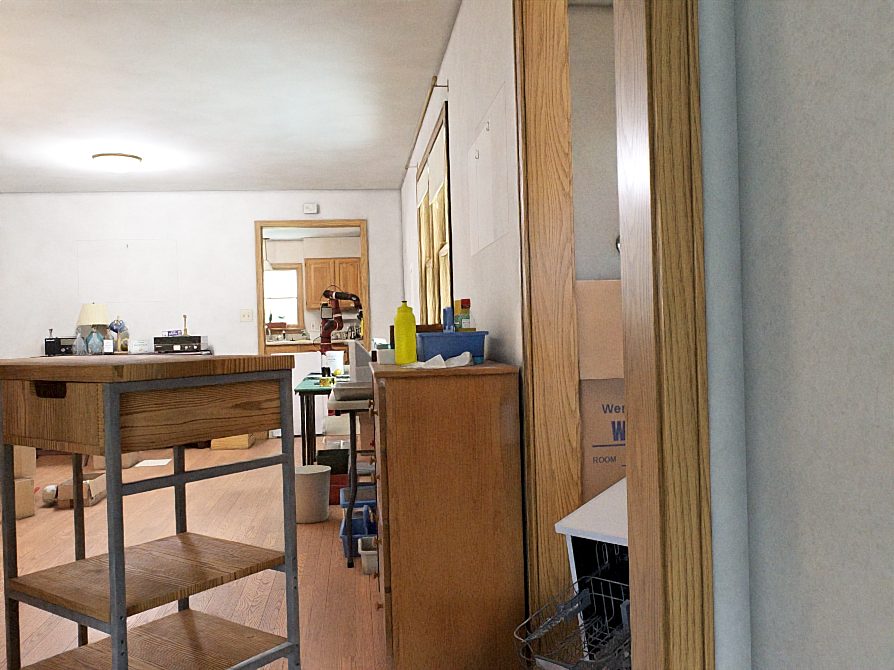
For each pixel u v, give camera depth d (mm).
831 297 828
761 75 954
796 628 914
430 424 2319
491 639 2343
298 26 3610
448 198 3971
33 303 7488
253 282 7712
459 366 2403
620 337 2311
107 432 1606
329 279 11705
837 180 811
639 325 1057
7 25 3501
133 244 7586
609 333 2310
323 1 3345
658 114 993
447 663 2328
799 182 880
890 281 736
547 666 1623
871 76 754
